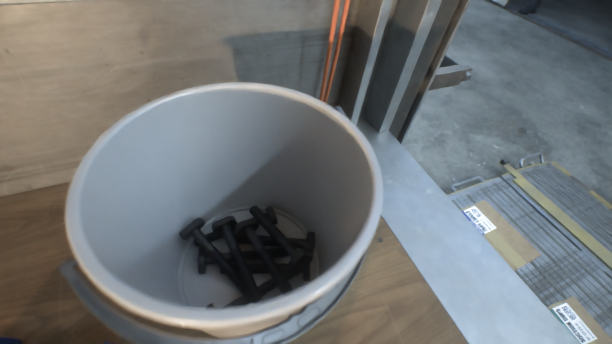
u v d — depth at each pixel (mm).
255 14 439
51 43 367
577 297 993
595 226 1208
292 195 473
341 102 641
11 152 446
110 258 235
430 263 482
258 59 495
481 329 420
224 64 478
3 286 404
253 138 412
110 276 193
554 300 979
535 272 1043
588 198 1351
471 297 450
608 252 1121
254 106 376
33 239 452
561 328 430
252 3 426
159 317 180
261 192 492
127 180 309
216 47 452
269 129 400
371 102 697
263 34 467
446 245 507
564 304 850
